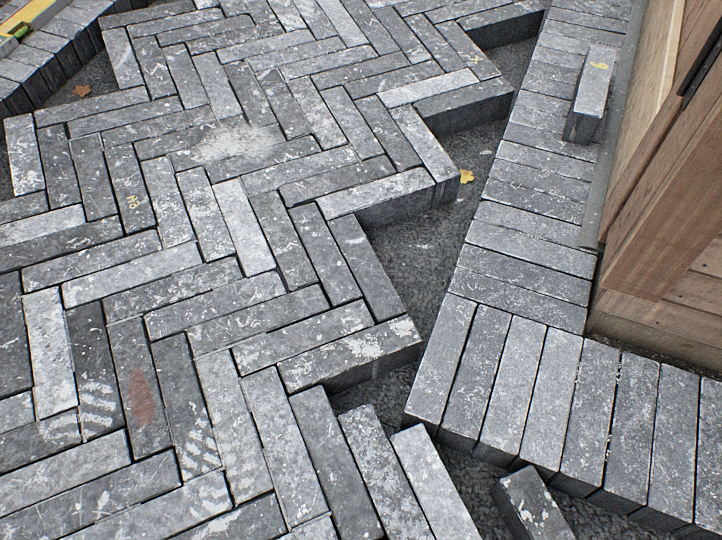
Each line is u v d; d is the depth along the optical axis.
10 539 0.787
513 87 1.460
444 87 1.335
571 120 1.190
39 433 0.868
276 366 0.947
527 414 0.903
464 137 1.355
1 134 1.322
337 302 1.001
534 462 0.851
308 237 1.082
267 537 0.789
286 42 1.428
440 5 1.524
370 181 1.169
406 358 0.996
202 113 1.277
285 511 0.809
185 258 1.052
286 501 0.814
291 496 0.818
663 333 0.992
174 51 1.402
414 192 1.158
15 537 0.788
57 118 1.261
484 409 0.895
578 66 1.382
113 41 1.419
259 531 0.793
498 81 1.347
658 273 0.841
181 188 1.150
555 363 0.940
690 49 0.930
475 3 1.530
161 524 0.797
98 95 1.427
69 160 1.190
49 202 1.139
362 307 0.996
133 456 0.868
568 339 0.965
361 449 0.856
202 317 0.982
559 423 0.883
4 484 0.827
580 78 1.259
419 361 1.025
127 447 0.858
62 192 1.140
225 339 0.958
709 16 0.883
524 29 1.541
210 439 0.863
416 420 0.899
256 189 1.150
